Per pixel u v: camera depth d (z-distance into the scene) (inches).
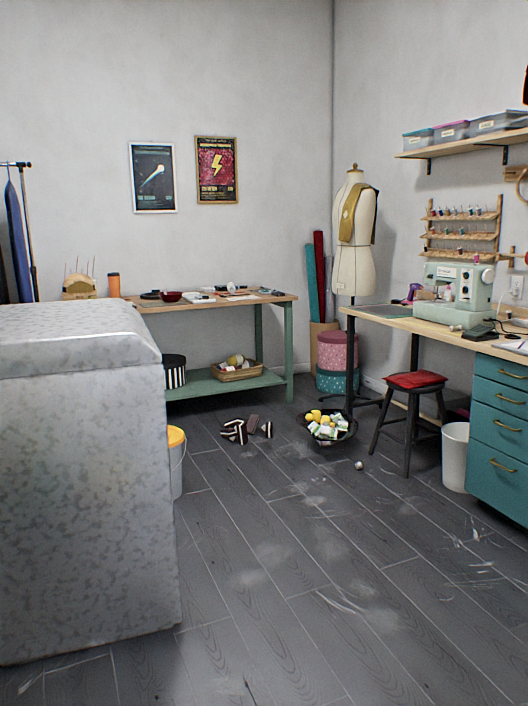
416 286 122.59
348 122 149.80
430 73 117.37
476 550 78.43
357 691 55.24
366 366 155.87
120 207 138.91
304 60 149.99
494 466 83.26
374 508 90.62
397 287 137.74
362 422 129.15
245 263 156.37
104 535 57.74
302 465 107.18
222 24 138.96
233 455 112.43
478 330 85.57
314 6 147.70
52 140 129.09
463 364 118.55
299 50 148.78
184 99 139.34
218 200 148.73
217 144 145.16
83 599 58.70
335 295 167.91
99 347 53.51
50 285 136.22
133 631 61.65
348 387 124.18
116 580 59.44
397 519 87.12
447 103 113.72
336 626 64.33
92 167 134.06
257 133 149.23
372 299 149.01
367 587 71.10
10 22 120.24
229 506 92.27
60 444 53.95
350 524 86.01
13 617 56.59
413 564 75.62
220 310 156.47
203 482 101.00
